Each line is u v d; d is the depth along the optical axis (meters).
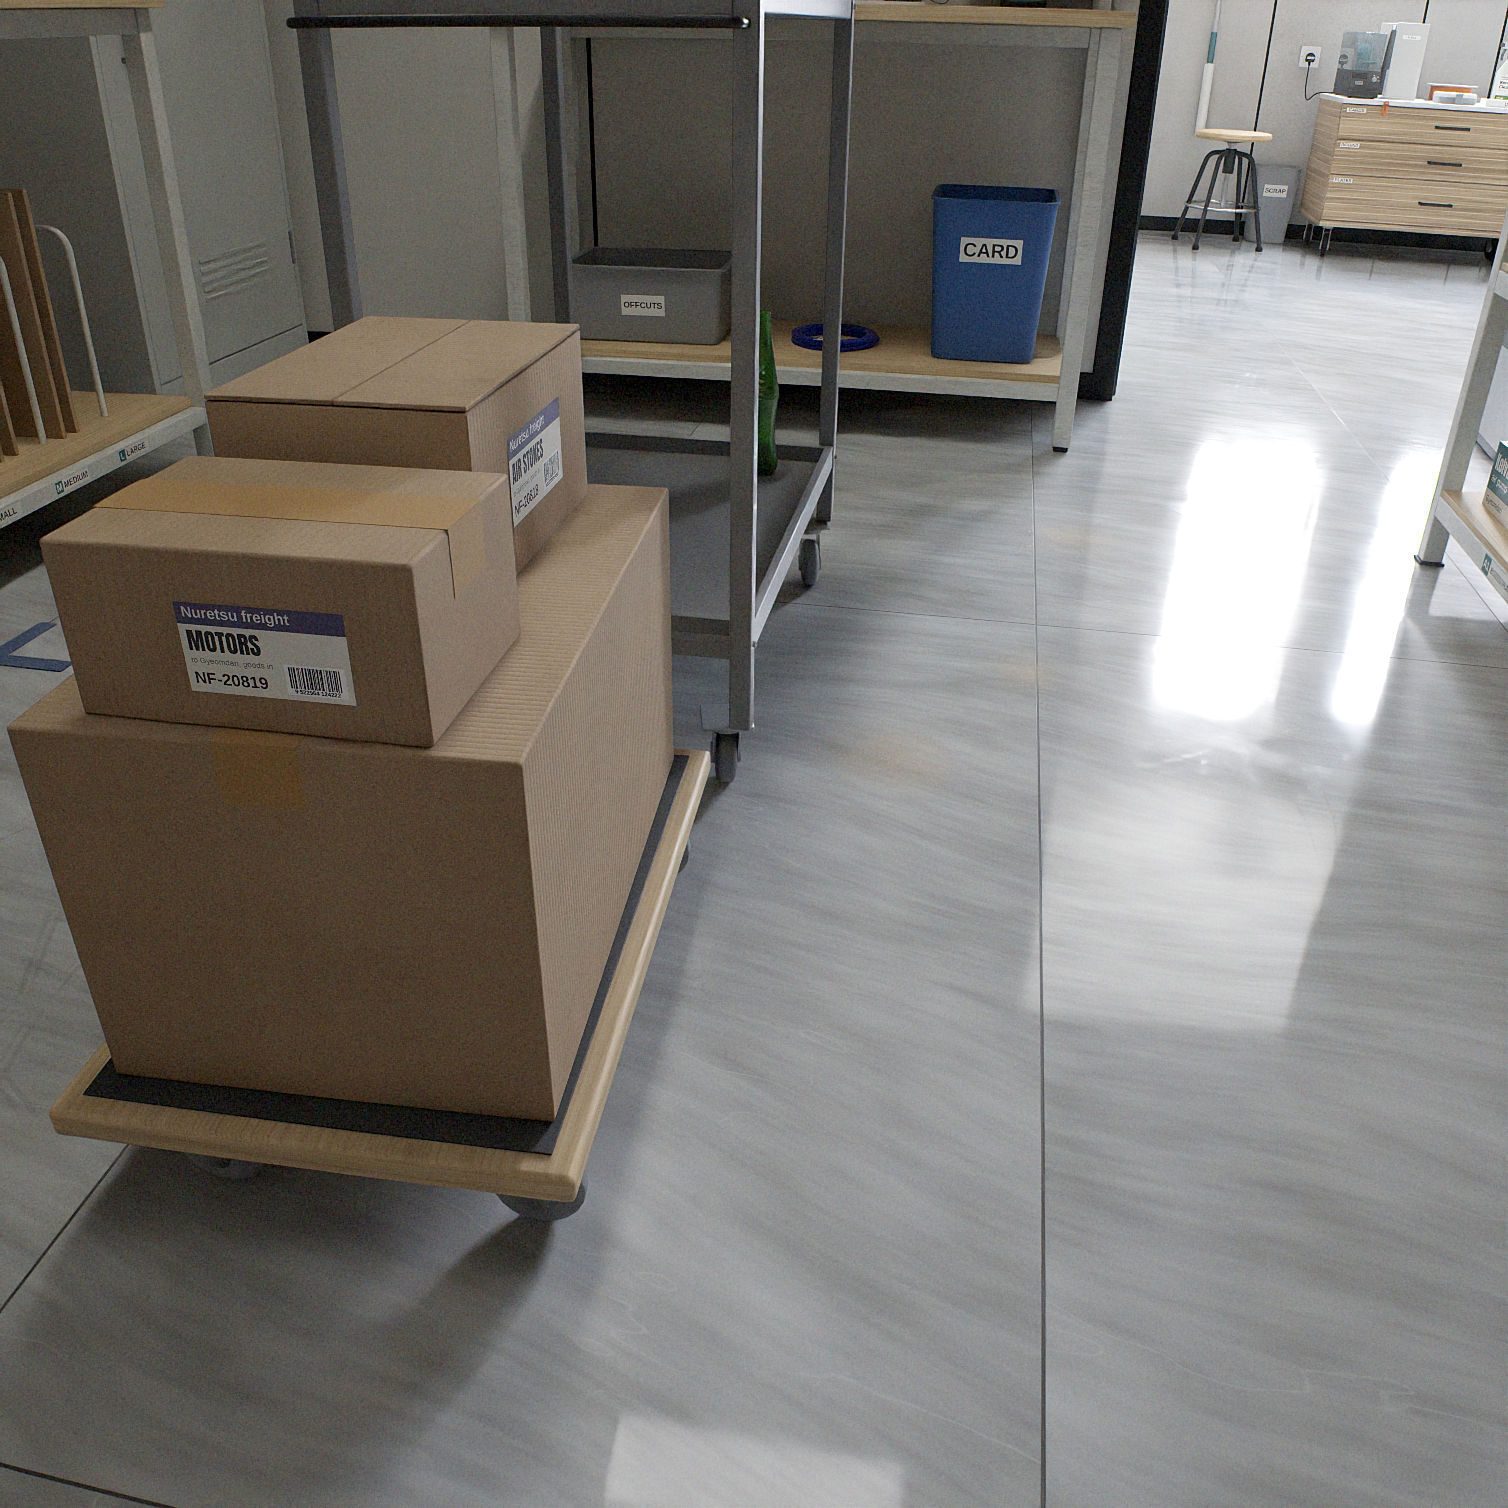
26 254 2.127
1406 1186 1.027
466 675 0.821
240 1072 0.926
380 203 3.260
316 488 0.831
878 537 2.302
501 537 0.860
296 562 0.729
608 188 3.142
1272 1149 1.062
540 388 1.028
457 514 0.789
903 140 2.968
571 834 0.908
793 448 2.021
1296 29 5.402
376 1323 0.909
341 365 0.979
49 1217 0.980
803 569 2.078
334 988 0.873
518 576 1.016
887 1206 1.009
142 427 2.358
